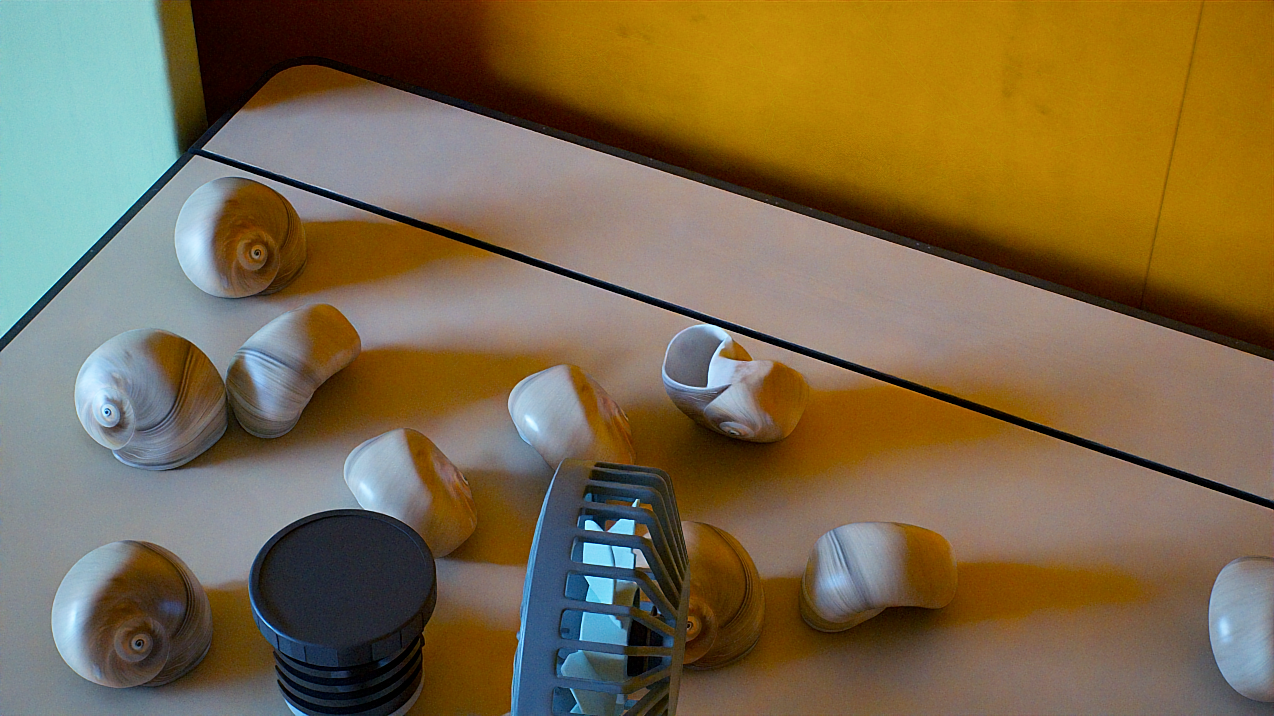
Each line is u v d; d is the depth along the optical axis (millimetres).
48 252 1257
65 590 886
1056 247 1104
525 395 961
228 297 1050
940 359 1032
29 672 902
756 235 1089
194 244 1034
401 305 1052
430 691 898
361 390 1014
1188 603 934
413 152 1129
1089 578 943
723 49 1117
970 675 907
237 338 1036
